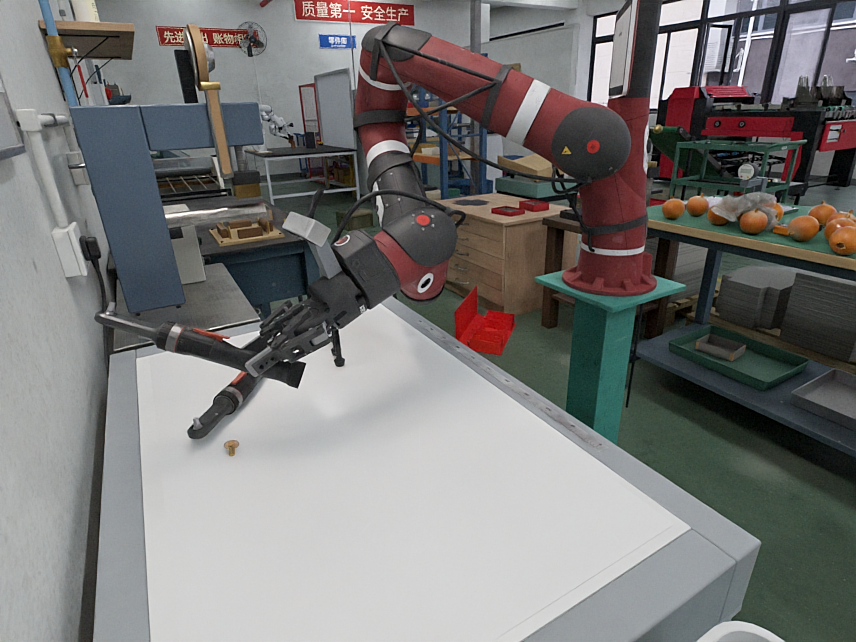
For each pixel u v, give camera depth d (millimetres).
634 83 952
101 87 3220
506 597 456
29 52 1125
